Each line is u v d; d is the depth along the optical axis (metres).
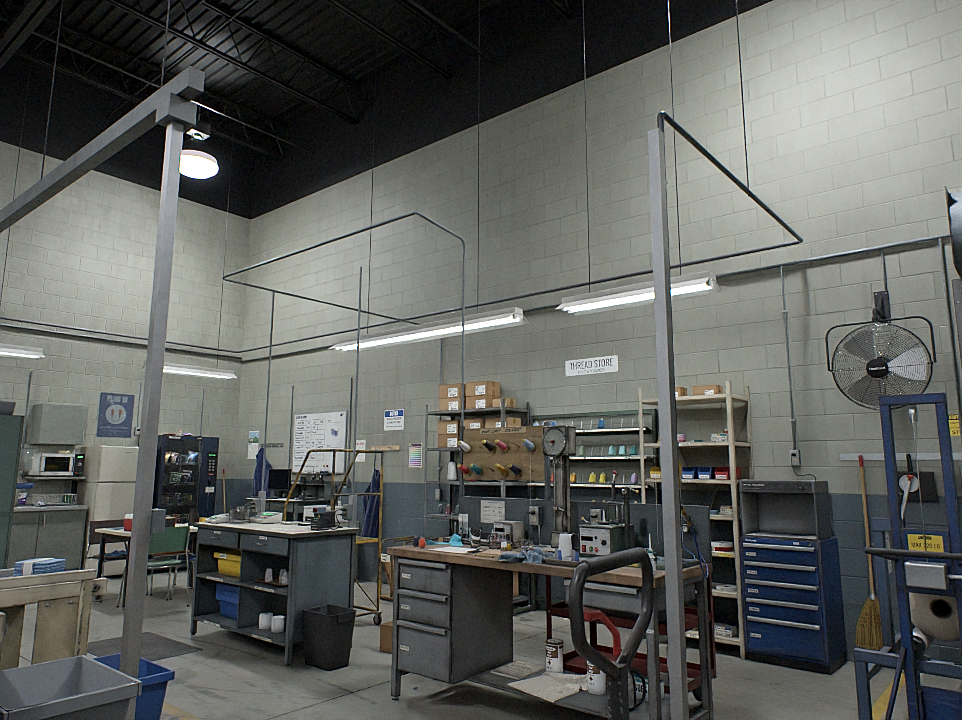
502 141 7.958
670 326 3.277
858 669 3.211
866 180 5.366
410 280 8.680
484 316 5.984
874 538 3.829
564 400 6.931
